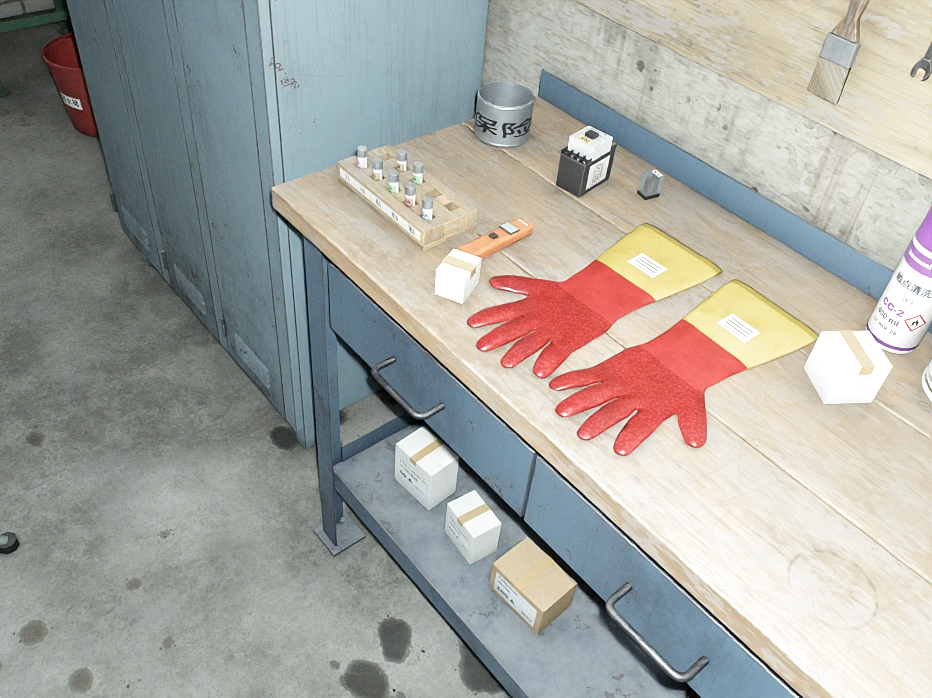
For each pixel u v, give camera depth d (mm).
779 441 935
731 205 1254
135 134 1895
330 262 1242
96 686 1524
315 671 1576
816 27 1051
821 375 985
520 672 1388
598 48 1357
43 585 1657
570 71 1424
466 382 1001
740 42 1139
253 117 1378
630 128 1346
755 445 928
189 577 1694
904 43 978
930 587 813
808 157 1148
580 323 1044
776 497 877
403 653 1614
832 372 962
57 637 1584
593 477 878
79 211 2538
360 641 1625
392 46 1417
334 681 1565
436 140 1344
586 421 922
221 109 1466
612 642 1439
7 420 1945
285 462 1921
